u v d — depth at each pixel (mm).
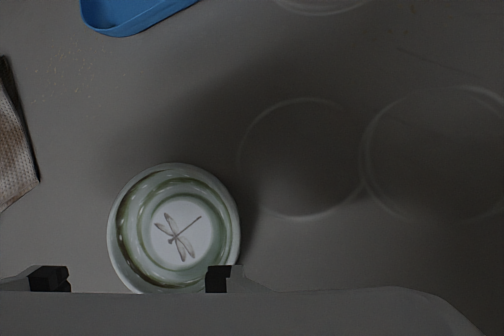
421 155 203
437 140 200
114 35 297
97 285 278
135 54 304
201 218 242
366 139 217
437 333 78
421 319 87
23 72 367
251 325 92
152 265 249
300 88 239
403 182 204
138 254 253
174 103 278
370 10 229
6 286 138
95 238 286
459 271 184
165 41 293
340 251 211
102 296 109
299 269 219
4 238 334
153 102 286
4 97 348
